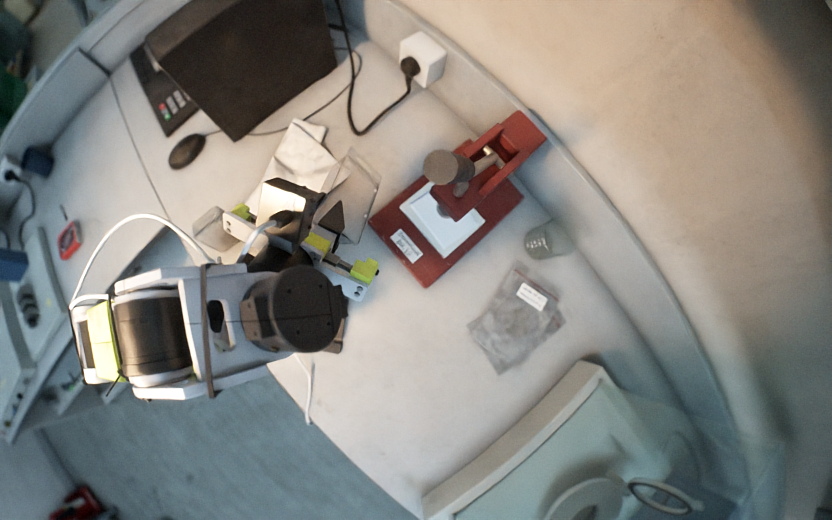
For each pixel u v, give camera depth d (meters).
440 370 0.535
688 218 0.306
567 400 0.457
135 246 0.570
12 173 0.497
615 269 0.499
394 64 0.649
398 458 0.502
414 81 0.641
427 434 0.512
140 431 1.178
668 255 0.375
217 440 1.197
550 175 0.503
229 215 0.291
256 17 0.393
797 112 0.107
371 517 1.137
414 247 0.555
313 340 0.187
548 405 0.487
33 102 0.479
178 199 0.590
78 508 0.842
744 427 0.312
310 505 1.145
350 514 1.139
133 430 1.176
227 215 0.292
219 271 0.191
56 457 1.049
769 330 0.224
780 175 0.153
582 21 0.268
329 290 0.211
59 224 0.577
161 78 0.633
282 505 1.139
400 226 0.562
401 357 0.539
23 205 0.588
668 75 0.224
